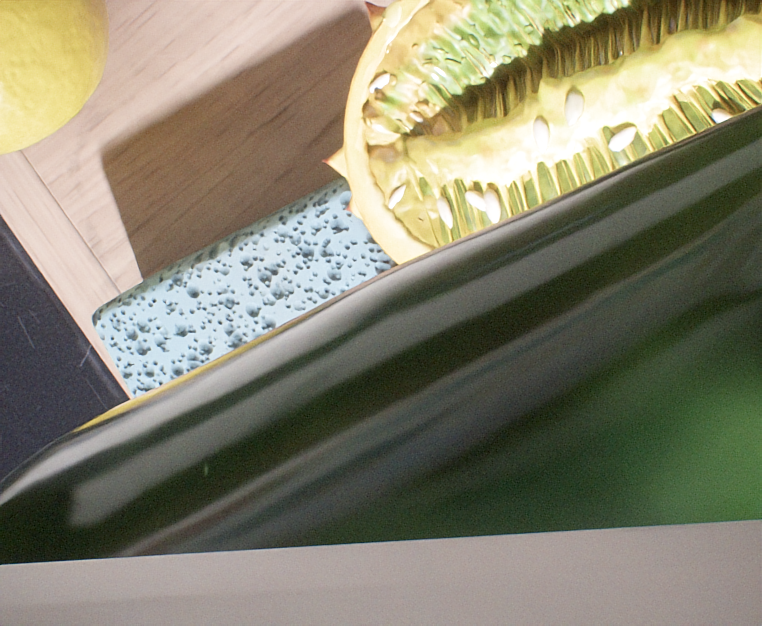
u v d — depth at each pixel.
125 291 0.479
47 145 0.505
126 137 0.492
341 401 0.113
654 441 0.104
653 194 0.107
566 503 0.106
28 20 0.437
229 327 0.464
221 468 0.116
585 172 0.394
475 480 0.107
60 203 0.509
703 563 0.081
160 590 0.082
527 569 0.082
